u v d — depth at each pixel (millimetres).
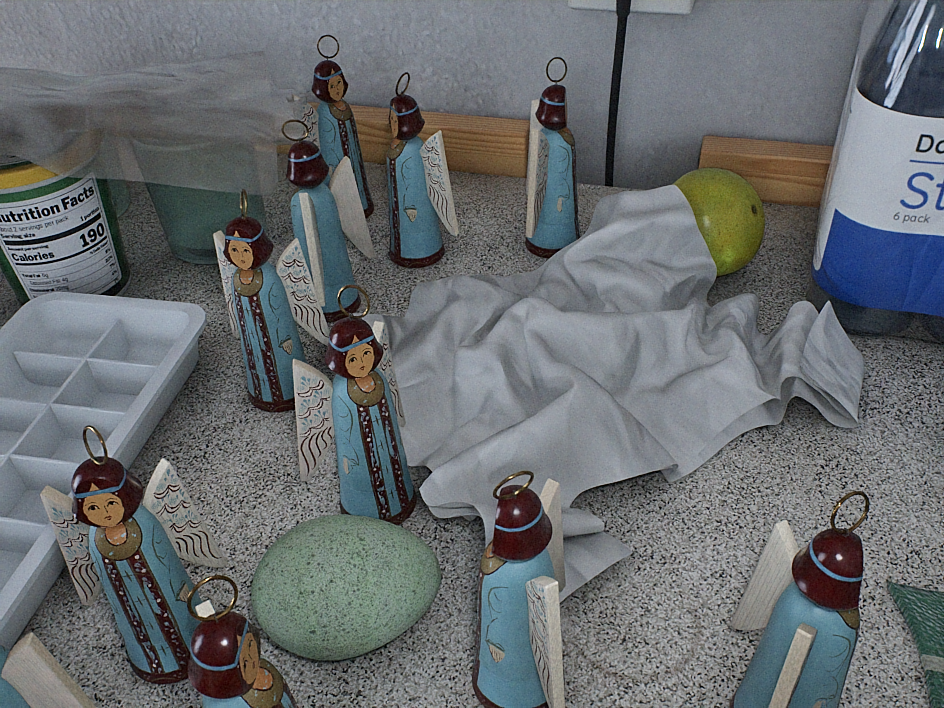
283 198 689
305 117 610
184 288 602
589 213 653
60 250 544
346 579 349
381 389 394
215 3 728
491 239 632
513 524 295
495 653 337
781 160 634
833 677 305
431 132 699
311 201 511
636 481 453
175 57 770
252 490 460
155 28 759
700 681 368
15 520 415
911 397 491
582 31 656
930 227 474
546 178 575
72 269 556
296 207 522
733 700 354
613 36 651
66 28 783
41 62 813
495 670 343
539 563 314
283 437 488
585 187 682
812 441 469
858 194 481
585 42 660
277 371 488
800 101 644
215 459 478
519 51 678
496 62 688
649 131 689
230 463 475
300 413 401
